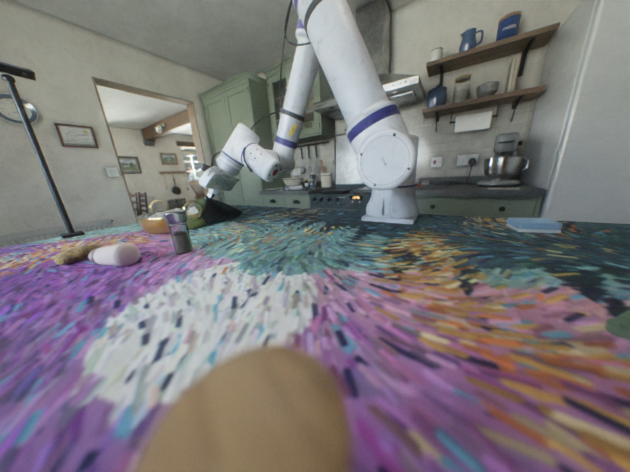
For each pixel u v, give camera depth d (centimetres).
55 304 34.4
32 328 28.8
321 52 56.9
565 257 40.2
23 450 15.3
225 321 27.9
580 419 15.1
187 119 389.6
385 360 20.8
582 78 95.0
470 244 49.6
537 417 15.4
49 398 19.0
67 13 158.3
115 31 179.8
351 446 5.1
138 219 77.0
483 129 164.2
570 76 104.3
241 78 214.3
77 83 174.4
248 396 6.2
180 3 155.6
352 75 53.9
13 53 148.1
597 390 17.0
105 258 46.9
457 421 15.5
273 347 7.9
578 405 16.0
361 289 33.5
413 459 13.6
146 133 496.0
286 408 5.8
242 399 6.1
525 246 46.5
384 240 56.1
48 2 148.0
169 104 355.3
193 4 157.1
